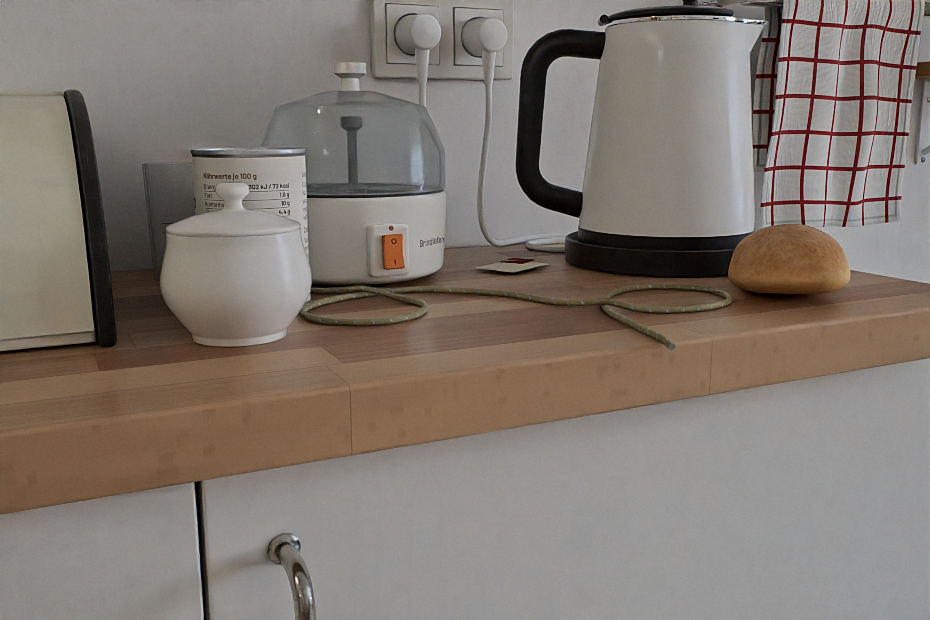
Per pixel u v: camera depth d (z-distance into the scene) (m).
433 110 0.895
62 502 0.394
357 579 0.498
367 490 0.491
